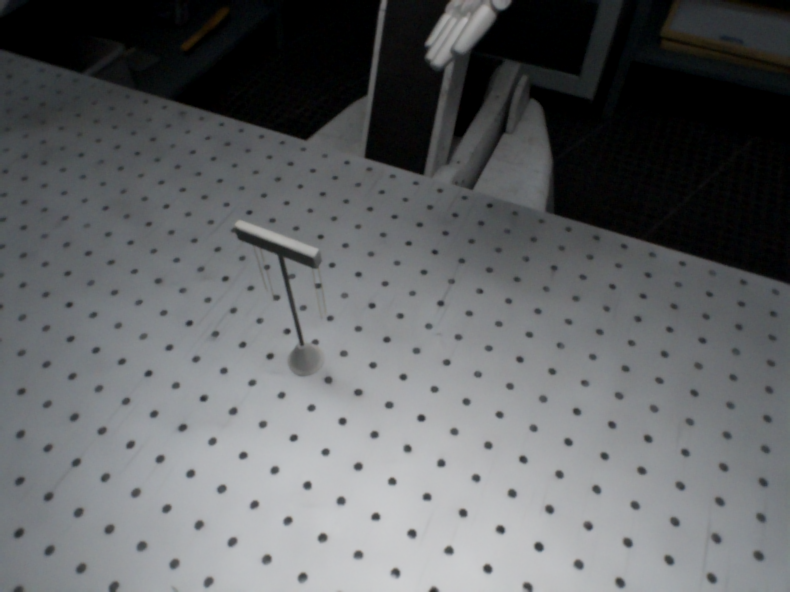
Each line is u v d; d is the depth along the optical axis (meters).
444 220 0.526
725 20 1.685
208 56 1.751
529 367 0.433
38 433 0.400
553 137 1.759
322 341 0.447
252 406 0.413
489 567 0.355
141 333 0.450
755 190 1.619
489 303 0.469
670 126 1.794
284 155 0.581
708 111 1.842
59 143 0.591
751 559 0.352
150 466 0.386
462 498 0.374
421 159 0.922
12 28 1.635
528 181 1.077
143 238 0.511
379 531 0.361
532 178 1.082
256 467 0.386
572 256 0.500
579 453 0.393
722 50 1.595
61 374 0.428
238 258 0.498
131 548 0.355
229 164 0.572
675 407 0.414
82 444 0.395
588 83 1.670
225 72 1.967
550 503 0.372
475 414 0.410
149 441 0.397
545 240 0.512
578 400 0.417
